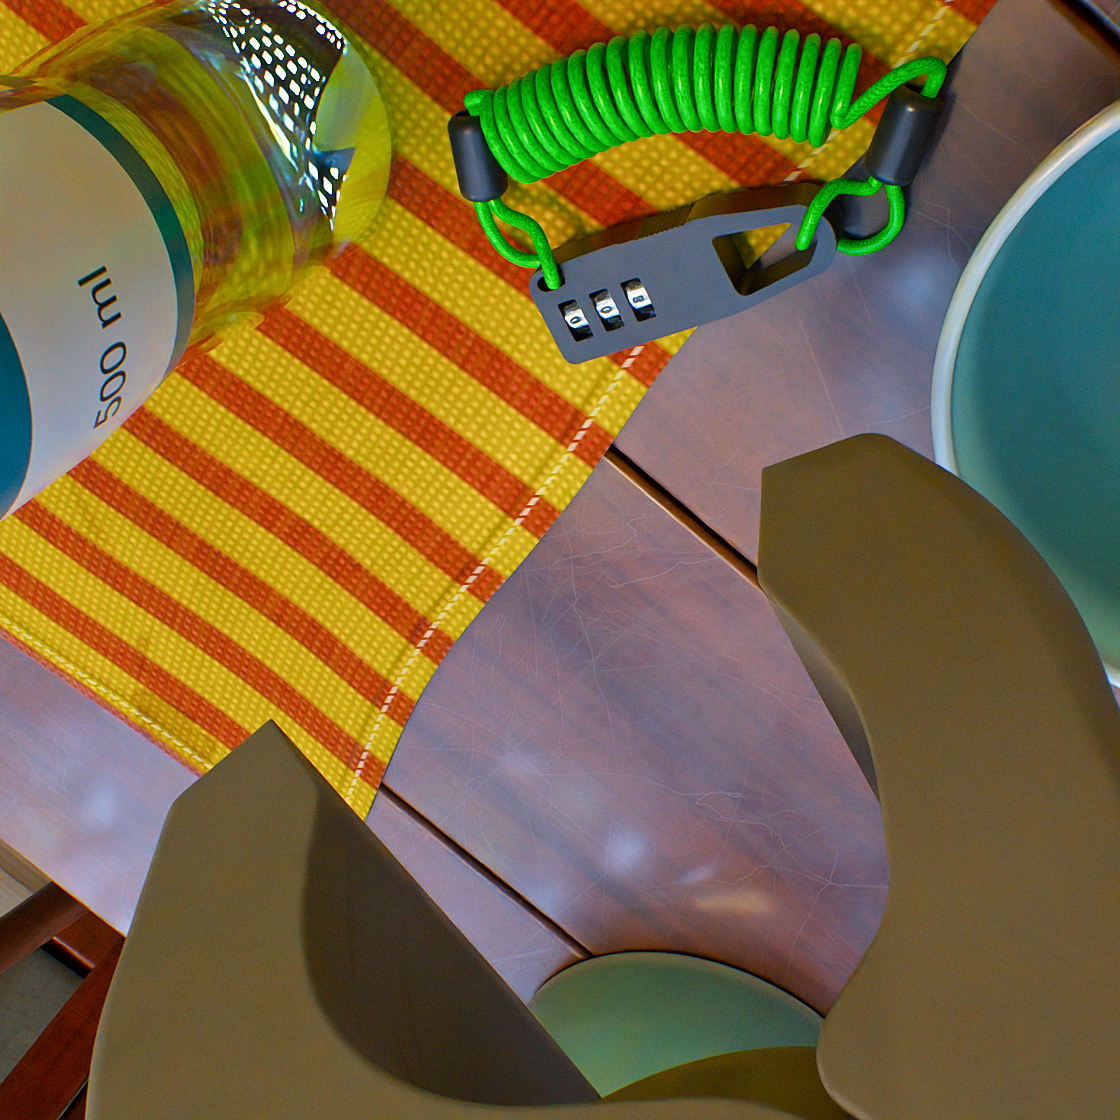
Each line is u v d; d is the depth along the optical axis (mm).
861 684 119
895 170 285
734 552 355
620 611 371
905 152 282
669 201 314
